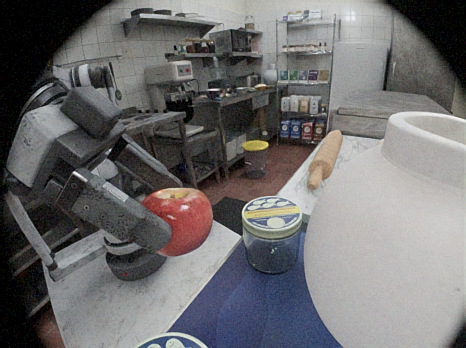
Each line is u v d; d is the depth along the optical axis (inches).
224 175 109.18
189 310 11.68
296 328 10.50
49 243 44.21
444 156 4.27
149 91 82.63
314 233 7.42
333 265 6.18
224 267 14.13
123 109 74.77
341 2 95.22
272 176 104.68
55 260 17.94
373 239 5.15
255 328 10.65
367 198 5.65
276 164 116.69
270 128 150.68
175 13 81.08
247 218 12.11
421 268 4.29
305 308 11.38
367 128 32.58
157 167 8.88
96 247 19.70
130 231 6.17
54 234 46.97
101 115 5.69
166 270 21.49
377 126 31.68
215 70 112.57
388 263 4.79
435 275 4.10
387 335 4.93
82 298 18.78
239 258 14.70
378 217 5.19
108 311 17.69
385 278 4.83
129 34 68.12
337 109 33.82
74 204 5.43
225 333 10.52
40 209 58.62
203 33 94.69
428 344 4.26
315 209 8.07
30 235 14.42
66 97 5.25
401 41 71.47
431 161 4.57
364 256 5.28
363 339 5.59
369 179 5.93
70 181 5.05
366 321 5.32
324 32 107.84
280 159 122.25
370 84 90.84
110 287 19.88
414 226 4.54
